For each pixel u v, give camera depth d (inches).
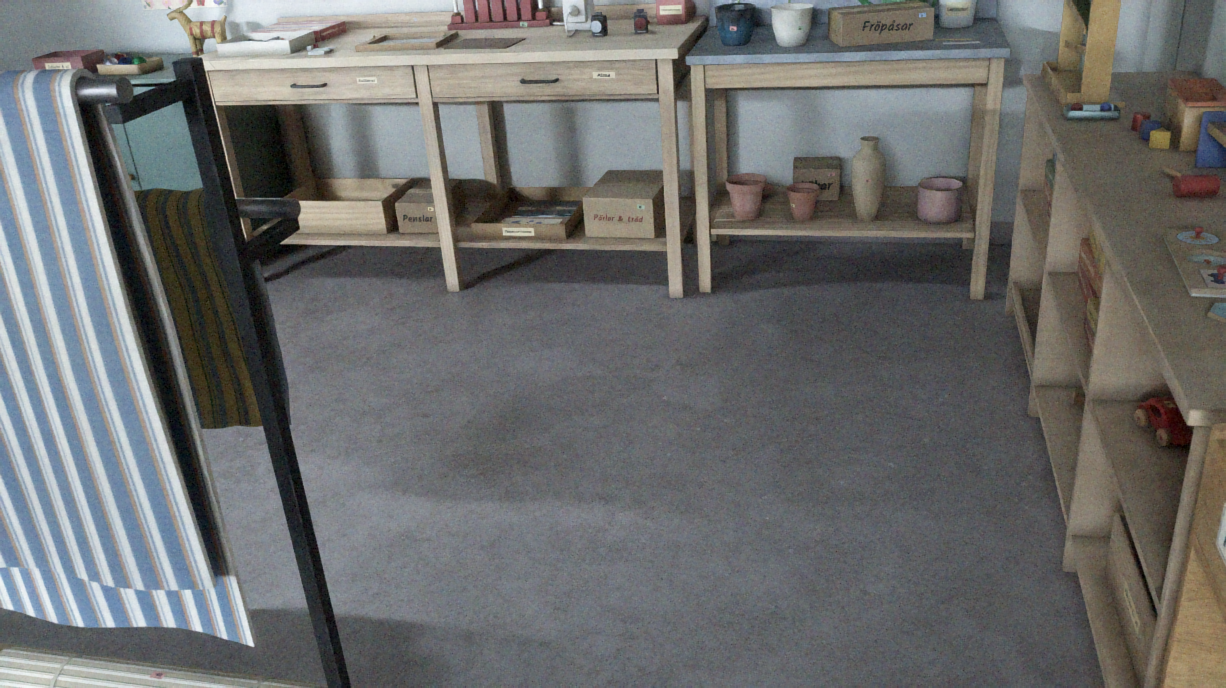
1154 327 62.76
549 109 164.94
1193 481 56.02
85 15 176.15
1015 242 131.47
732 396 121.79
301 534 60.86
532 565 96.05
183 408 53.49
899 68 130.41
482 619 89.85
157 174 163.49
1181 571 58.52
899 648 83.28
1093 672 79.57
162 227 59.78
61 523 55.85
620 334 138.93
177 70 49.48
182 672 76.68
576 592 92.19
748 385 123.90
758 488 104.62
